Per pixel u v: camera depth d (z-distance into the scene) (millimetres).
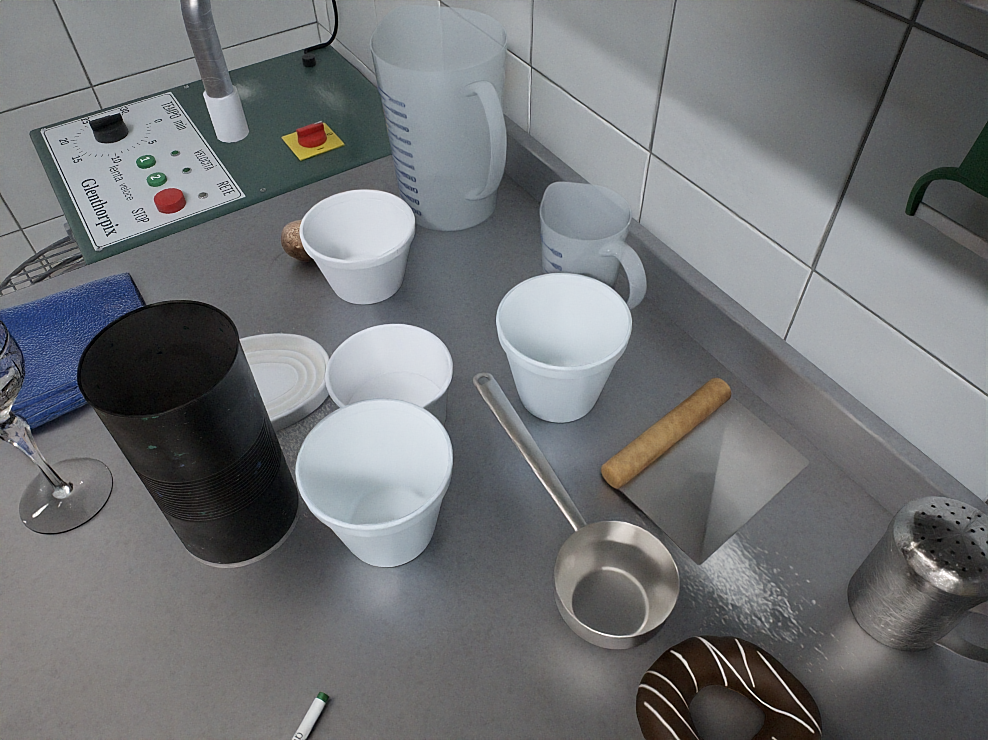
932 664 552
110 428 484
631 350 756
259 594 597
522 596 592
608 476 645
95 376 508
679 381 729
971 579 480
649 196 770
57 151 1114
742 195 659
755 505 638
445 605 588
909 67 487
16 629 583
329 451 596
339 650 567
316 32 1395
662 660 531
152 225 997
